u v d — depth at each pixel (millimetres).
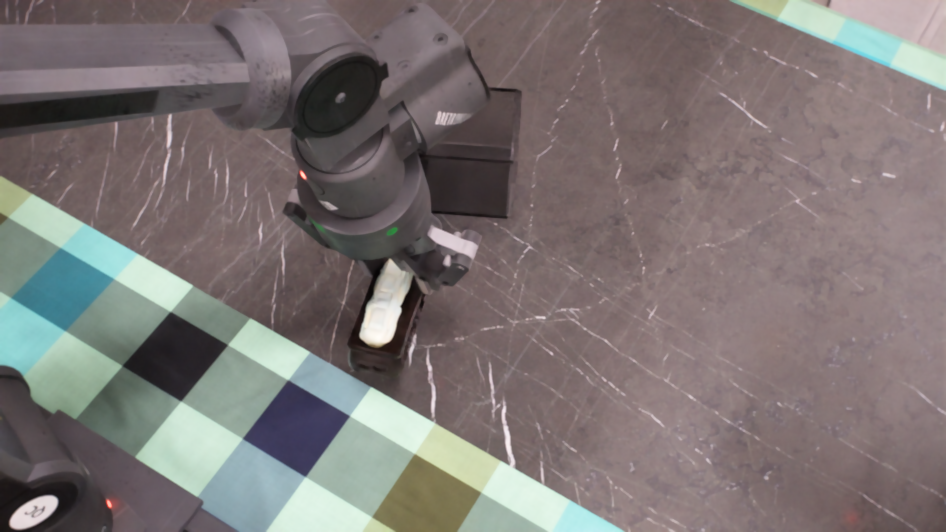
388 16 1028
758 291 871
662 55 1011
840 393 822
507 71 994
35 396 802
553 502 769
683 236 898
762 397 819
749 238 899
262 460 780
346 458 782
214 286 858
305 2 518
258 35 481
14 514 569
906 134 966
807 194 926
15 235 880
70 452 635
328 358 826
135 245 877
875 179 937
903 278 882
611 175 931
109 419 794
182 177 916
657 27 1031
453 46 565
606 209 911
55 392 804
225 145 937
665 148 949
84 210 895
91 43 438
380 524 756
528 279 870
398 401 808
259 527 753
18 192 903
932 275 884
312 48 499
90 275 861
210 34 484
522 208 909
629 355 835
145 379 812
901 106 985
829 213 916
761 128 965
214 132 944
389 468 779
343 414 801
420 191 634
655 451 792
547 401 811
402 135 590
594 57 1007
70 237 880
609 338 843
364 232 622
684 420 806
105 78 430
